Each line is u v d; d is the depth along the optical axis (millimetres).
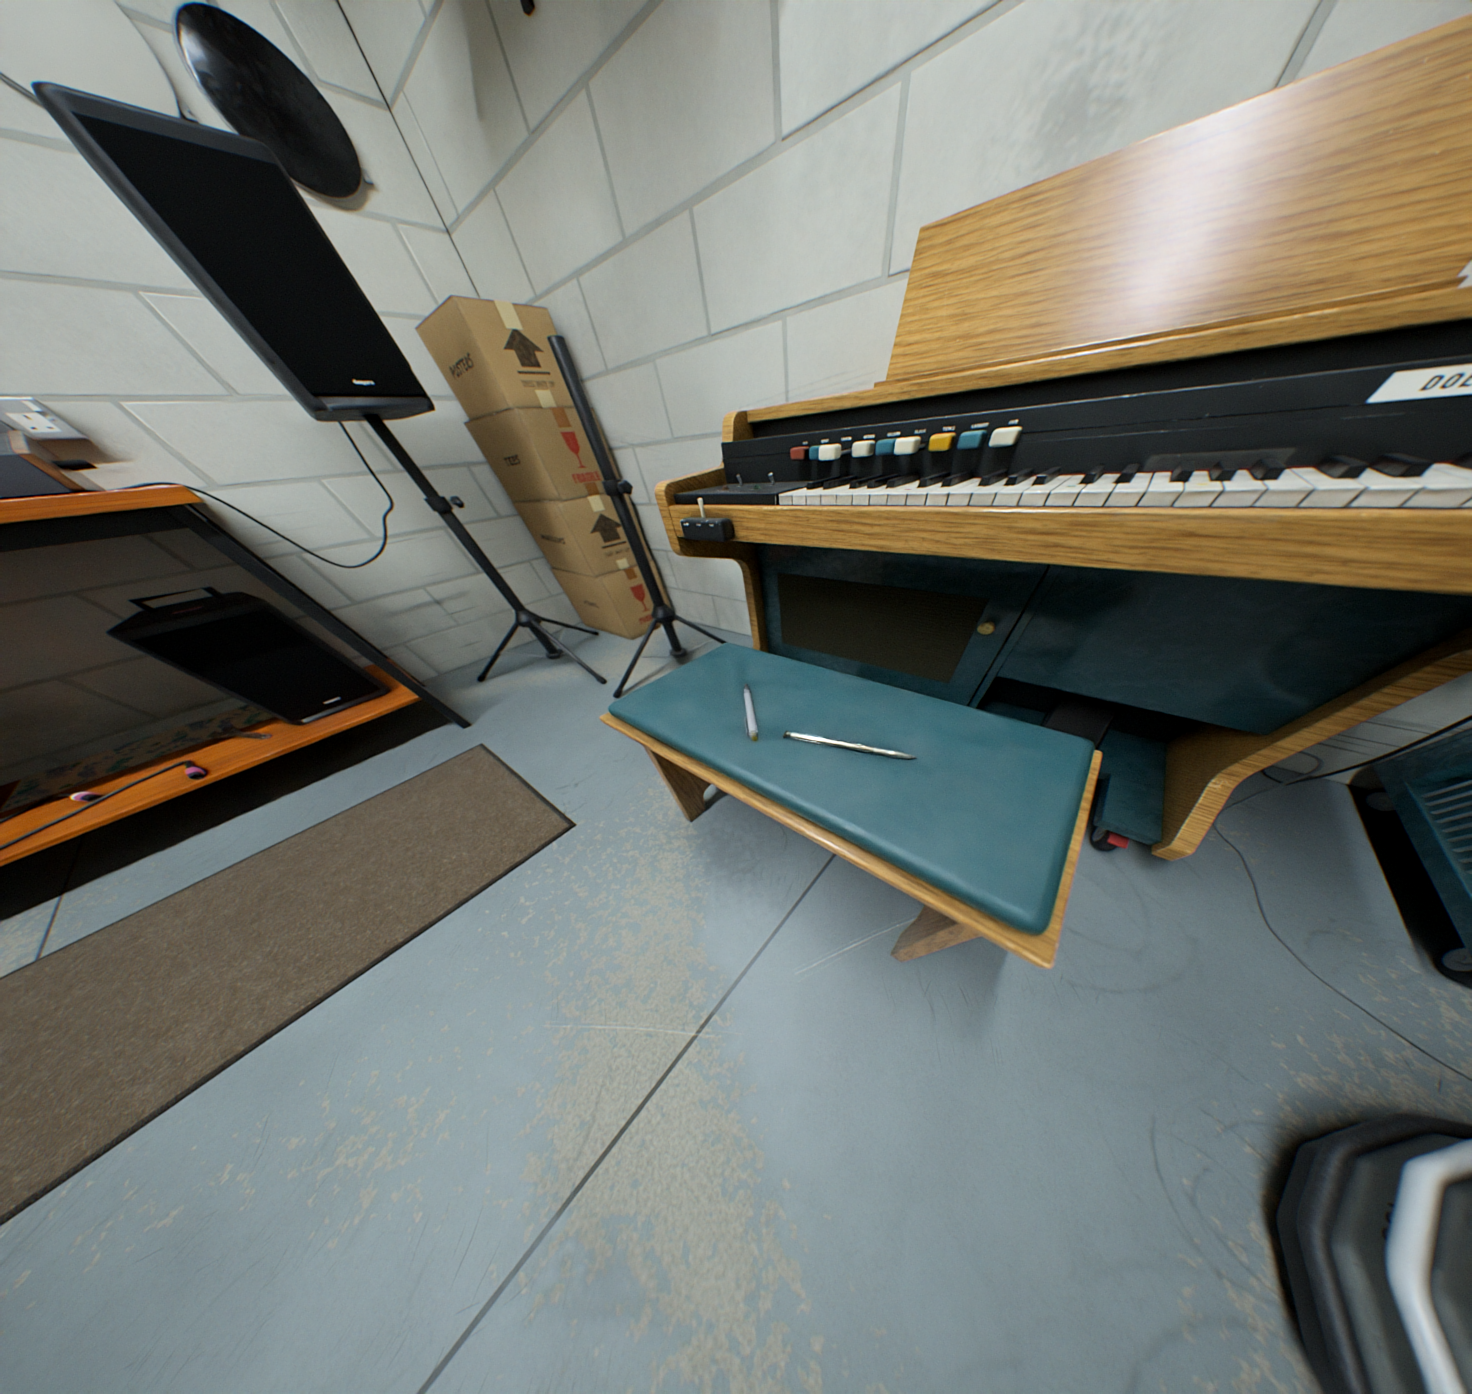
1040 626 614
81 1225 454
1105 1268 374
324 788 1080
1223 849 707
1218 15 387
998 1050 509
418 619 1475
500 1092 519
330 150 894
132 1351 383
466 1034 576
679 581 1687
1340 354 330
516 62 731
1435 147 294
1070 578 542
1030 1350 344
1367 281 333
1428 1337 266
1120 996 545
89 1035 616
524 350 1033
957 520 393
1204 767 627
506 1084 525
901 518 425
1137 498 320
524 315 1000
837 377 799
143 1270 424
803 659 1043
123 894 842
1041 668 664
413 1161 473
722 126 638
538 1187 447
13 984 694
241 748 992
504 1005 603
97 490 730
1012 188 523
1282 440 328
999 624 651
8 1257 439
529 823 901
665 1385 346
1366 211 319
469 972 647
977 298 477
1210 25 392
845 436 526
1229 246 362
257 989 651
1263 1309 350
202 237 611
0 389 772
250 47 781
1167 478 348
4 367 765
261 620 907
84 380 826
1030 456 430
